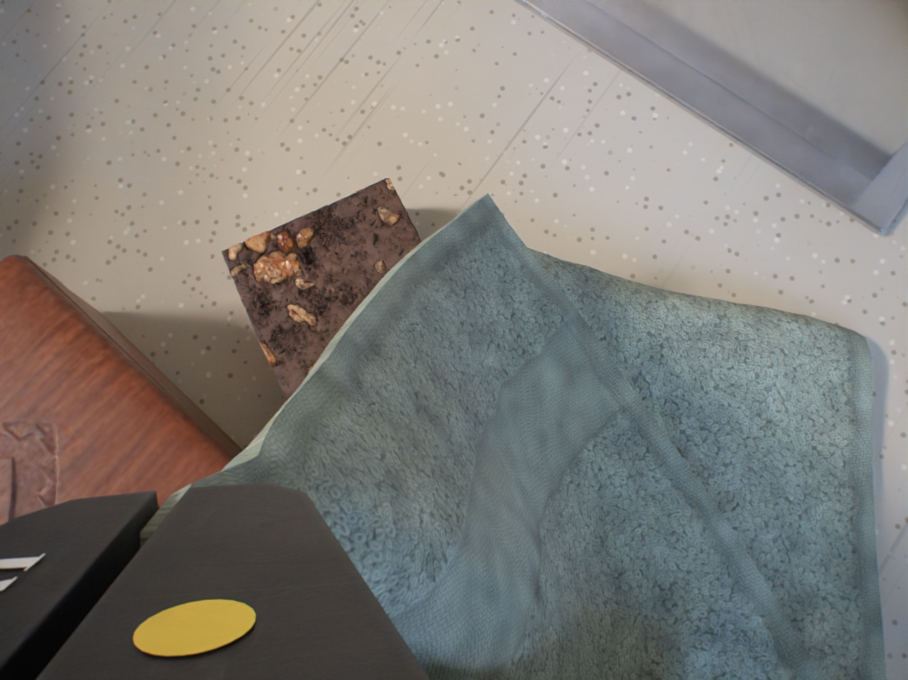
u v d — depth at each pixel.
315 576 0.097
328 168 0.340
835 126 0.316
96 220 0.338
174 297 0.331
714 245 0.329
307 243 0.305
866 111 0.300
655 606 0.274
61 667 0.083
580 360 0.274
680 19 0.322
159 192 0.340
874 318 0.321
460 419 0.216
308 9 0.356
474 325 0.246
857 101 0.299
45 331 0.266
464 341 0.239
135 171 0.342
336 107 0.346
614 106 0.342
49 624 0.094
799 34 0.291
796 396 0.305
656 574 0.274
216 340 0.327
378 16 0.354
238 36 0.354
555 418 0.262
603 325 0.289
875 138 0.308
